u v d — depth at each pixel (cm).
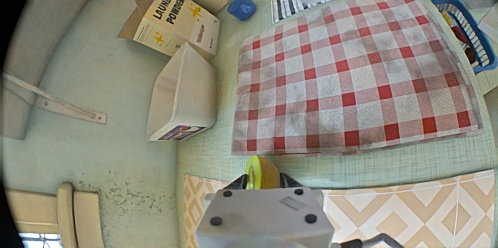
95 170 20.3
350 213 13.4
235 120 24.1
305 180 17.7
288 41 22.5
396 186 11.3
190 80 25.1
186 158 34.5
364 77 15.2
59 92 14.4
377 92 14.1
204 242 5.7
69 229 10.7
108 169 22.9
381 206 11.7
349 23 17.0
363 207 12.8
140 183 28.7
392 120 12.5
